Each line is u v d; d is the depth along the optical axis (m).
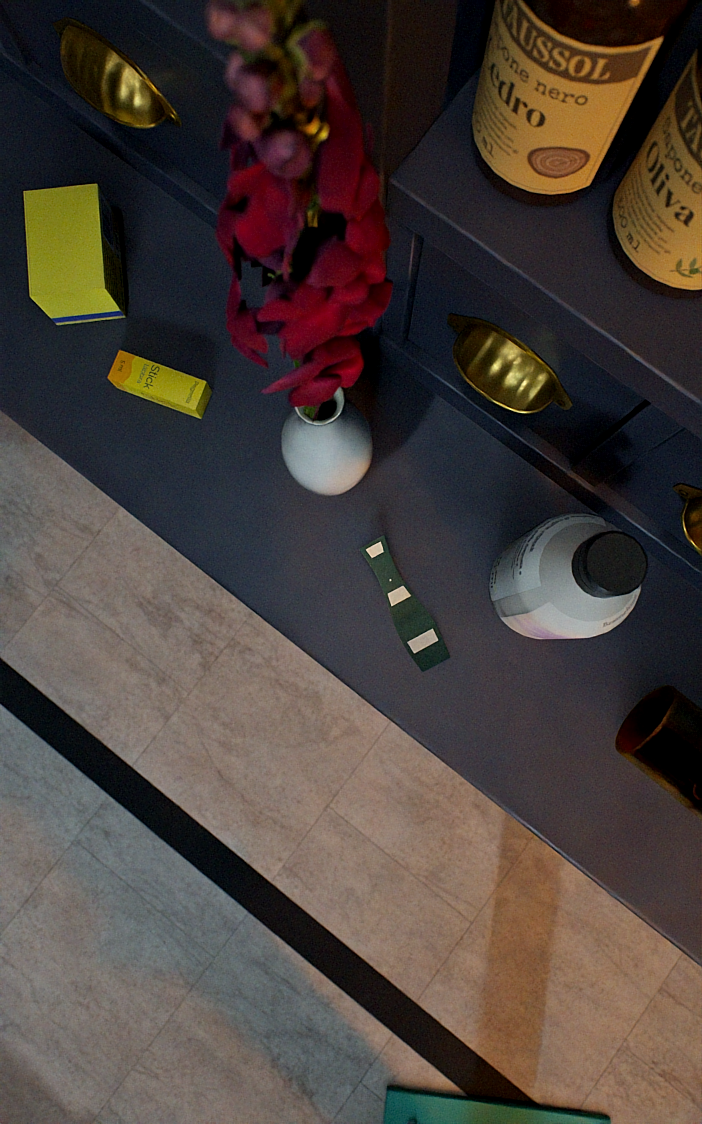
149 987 1.270
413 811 1.309
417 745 1.325
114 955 1.277
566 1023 1.263
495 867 1.297
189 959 1.276
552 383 0.471
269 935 1.281
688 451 0.436
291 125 0.220
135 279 0.621
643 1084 1.250
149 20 0.409
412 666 0.578
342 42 0.312
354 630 0.582
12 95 0.643
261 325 0.317
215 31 0.182
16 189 0.631
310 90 0.210
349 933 1.282
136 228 0.627
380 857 1.299
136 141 0.600
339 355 0.307
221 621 1.354
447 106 0.390
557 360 0.448
